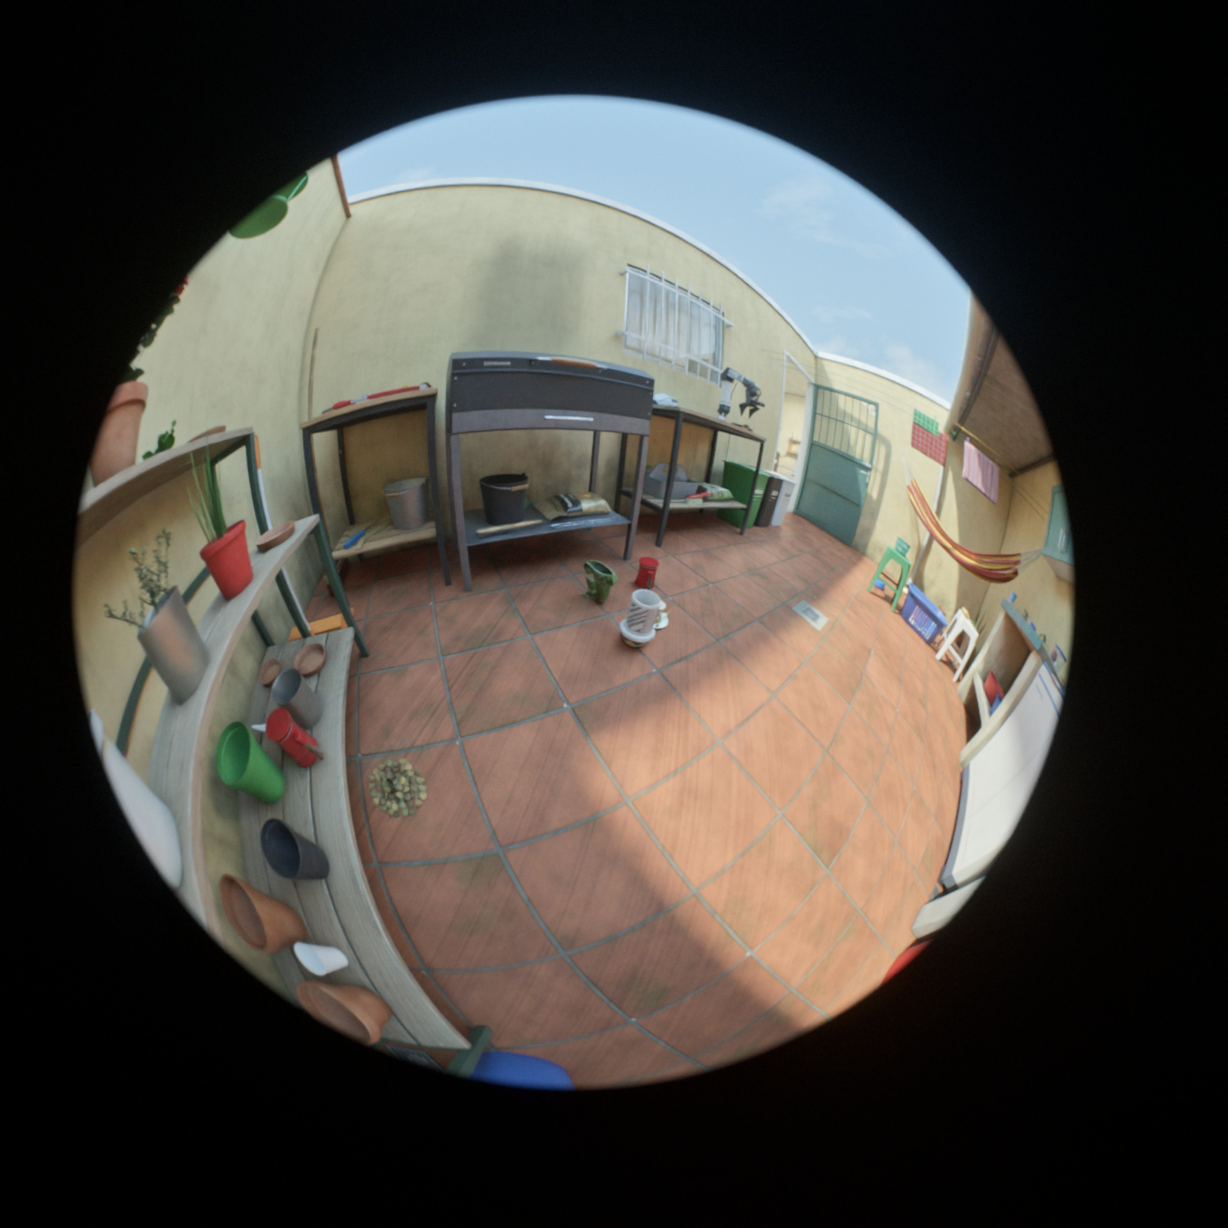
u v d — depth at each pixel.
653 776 0.564
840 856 0.212
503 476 1.230
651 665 0.870
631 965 0.141
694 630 1.014
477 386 0.719
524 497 1.178
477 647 0.885
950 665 0.595
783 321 1.357
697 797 0.505
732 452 2.107
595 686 0.793
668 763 0.592
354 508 1.159
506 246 0.584
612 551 1.511
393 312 0.646
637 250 0.757
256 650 0.473
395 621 0.943
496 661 0.844
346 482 1.037
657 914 0.261
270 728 0.265
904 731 0.444
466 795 0.493
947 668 0.590
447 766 0.545
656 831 0.443
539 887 0.329
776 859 0.305
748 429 1.506
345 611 0.669
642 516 2.034
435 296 0.689
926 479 1.031
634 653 0.909
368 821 0.364
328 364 0.640
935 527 0.922
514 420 0.839
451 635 0.917
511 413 0.820
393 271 0.444
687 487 1.650
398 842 0.349
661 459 1.854
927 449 0.598
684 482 1.766
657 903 0.286
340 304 0.426
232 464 0.306
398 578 1.181
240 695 0.327
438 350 0.914
